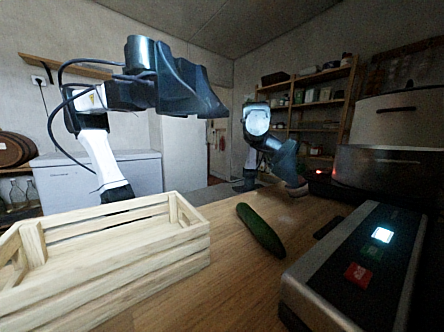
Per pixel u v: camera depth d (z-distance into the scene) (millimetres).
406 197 447
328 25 1807
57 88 1746
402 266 200
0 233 1448
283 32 2182
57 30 1685
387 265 200
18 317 154
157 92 242
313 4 1734
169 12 1878
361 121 783
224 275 260
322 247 226
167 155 1881
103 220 312
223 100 3424
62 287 167
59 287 165
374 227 278
